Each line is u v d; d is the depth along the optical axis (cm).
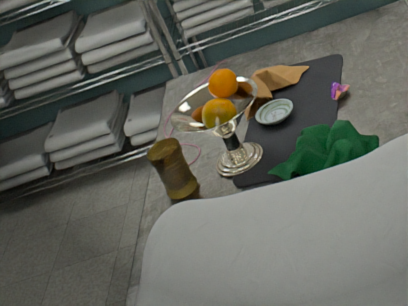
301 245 127.8
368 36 200.8
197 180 168.3
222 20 324.3
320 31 214.3
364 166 133.7
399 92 170.7
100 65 329.6
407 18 202.0
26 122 387.0
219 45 373.0
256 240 132.0
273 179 157.4
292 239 129.6
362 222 125.8
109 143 343.0
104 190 349.3
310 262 123.6
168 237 134.4
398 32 196.7
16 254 327.9
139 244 154.7
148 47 328.2
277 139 170.7
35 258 319.8
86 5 362.5
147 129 341.7
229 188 161.0
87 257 306.9
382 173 129.0
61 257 313.6
